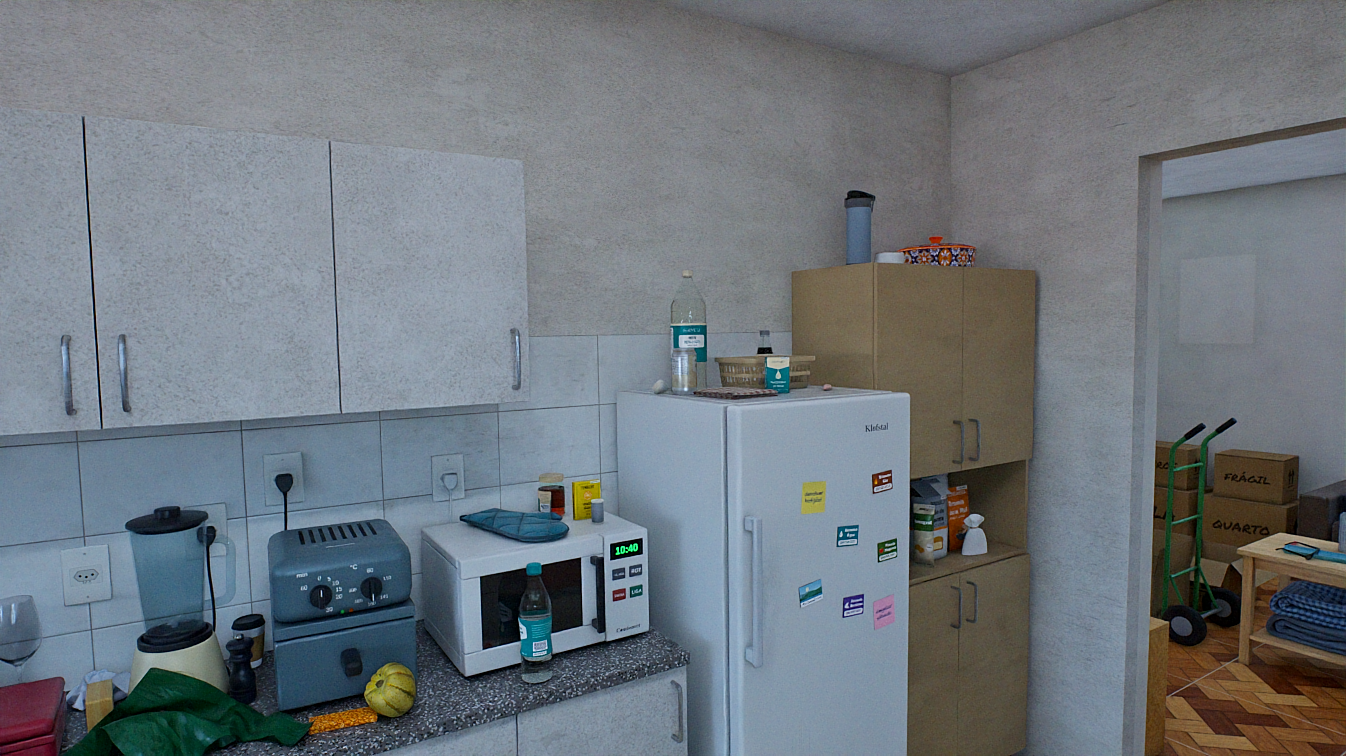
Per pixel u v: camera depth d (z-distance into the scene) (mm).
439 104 1886
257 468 1708
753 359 2009
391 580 1503
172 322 1359
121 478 1574
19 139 1233
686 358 1954
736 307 2399
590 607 1711
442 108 1890
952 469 2400
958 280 2370
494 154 1966
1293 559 3294
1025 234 2651
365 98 1794
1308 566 3237
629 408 2071
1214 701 3146
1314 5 1919
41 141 1248
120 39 1540
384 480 1855
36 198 1249
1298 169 4669
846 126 2608
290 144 1445
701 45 2282
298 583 1419
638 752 1657
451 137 1905
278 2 1688
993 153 2743
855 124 2630
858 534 1856
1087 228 2461
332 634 1454
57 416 1278
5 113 1222
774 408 1697
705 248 2326
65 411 1284
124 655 1591
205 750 1310
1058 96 2521
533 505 2064
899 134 2747
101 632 1568
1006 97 2686
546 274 2058
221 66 1637
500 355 1686
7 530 1479
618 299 2177
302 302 1470
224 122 1645
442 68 1885
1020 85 2637
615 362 2175
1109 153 2388
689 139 2276
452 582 1604
